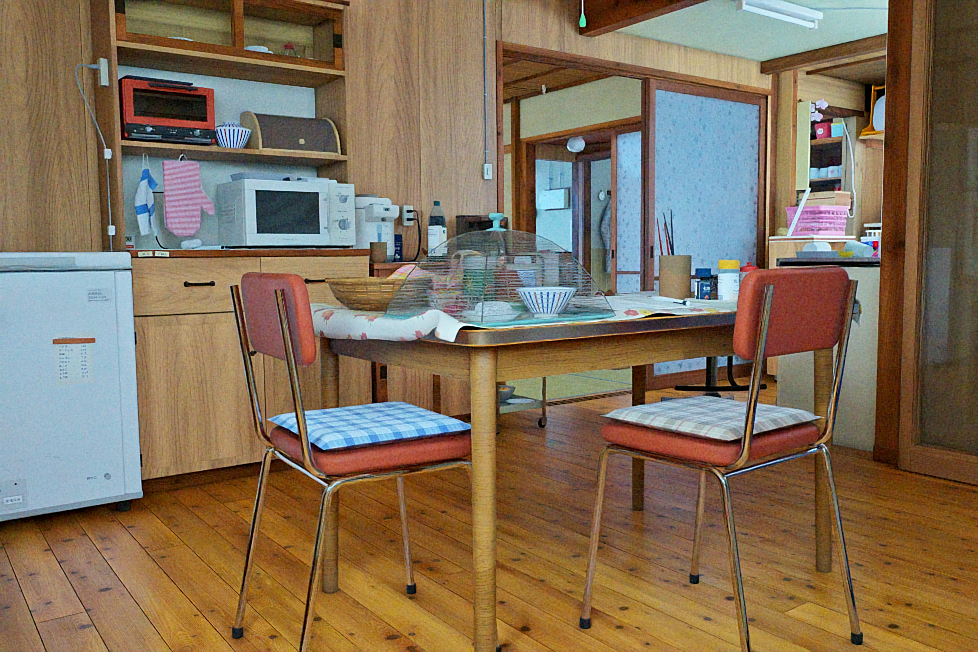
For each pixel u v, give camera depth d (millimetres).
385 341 1757
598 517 1797
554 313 1617
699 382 5292
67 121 3065
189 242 2966
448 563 2232
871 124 6005
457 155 4083
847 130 6181
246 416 3065
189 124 3040
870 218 6320
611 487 2946
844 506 2699
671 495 2841
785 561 2223
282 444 1697
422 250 3856
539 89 7377
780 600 1973
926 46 2973
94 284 2596
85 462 2614
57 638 1811
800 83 5692
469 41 4082
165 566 2230
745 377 5531
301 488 2971
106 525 2579
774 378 5310
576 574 2146
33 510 2535
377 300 1857
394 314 1650
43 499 2550
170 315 2902
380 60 3803
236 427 3045
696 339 1808
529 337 1452
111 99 2885
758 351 1499
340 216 3295
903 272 3162
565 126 7217
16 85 2962
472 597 2008
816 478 2133
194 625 1869
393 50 3839
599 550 2319
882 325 3241
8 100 2951
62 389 2562
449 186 4067
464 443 1646
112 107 2880
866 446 3452
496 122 4210
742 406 1810
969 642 1752
